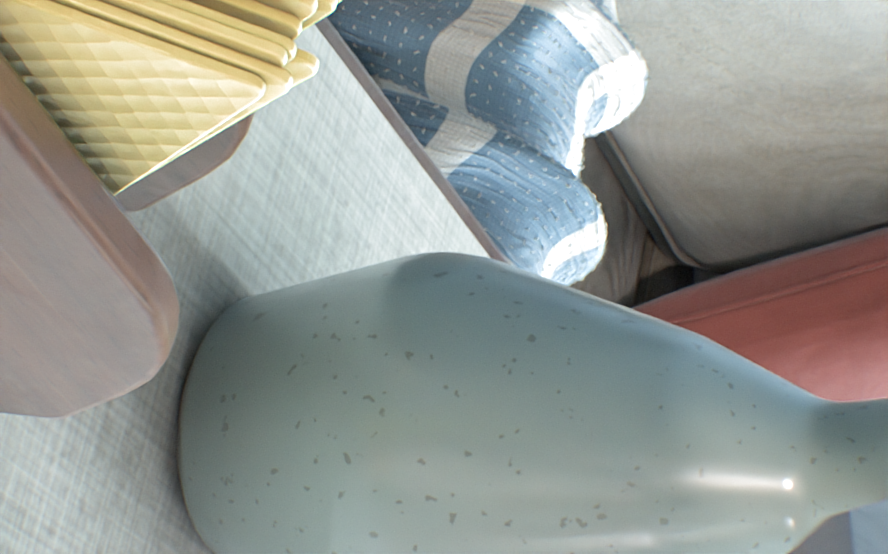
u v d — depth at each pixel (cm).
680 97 152.3
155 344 32.0
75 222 29.2
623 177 168.8
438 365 47.3
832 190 161.6
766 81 150.5
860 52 147.0
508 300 48.5
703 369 47.2
